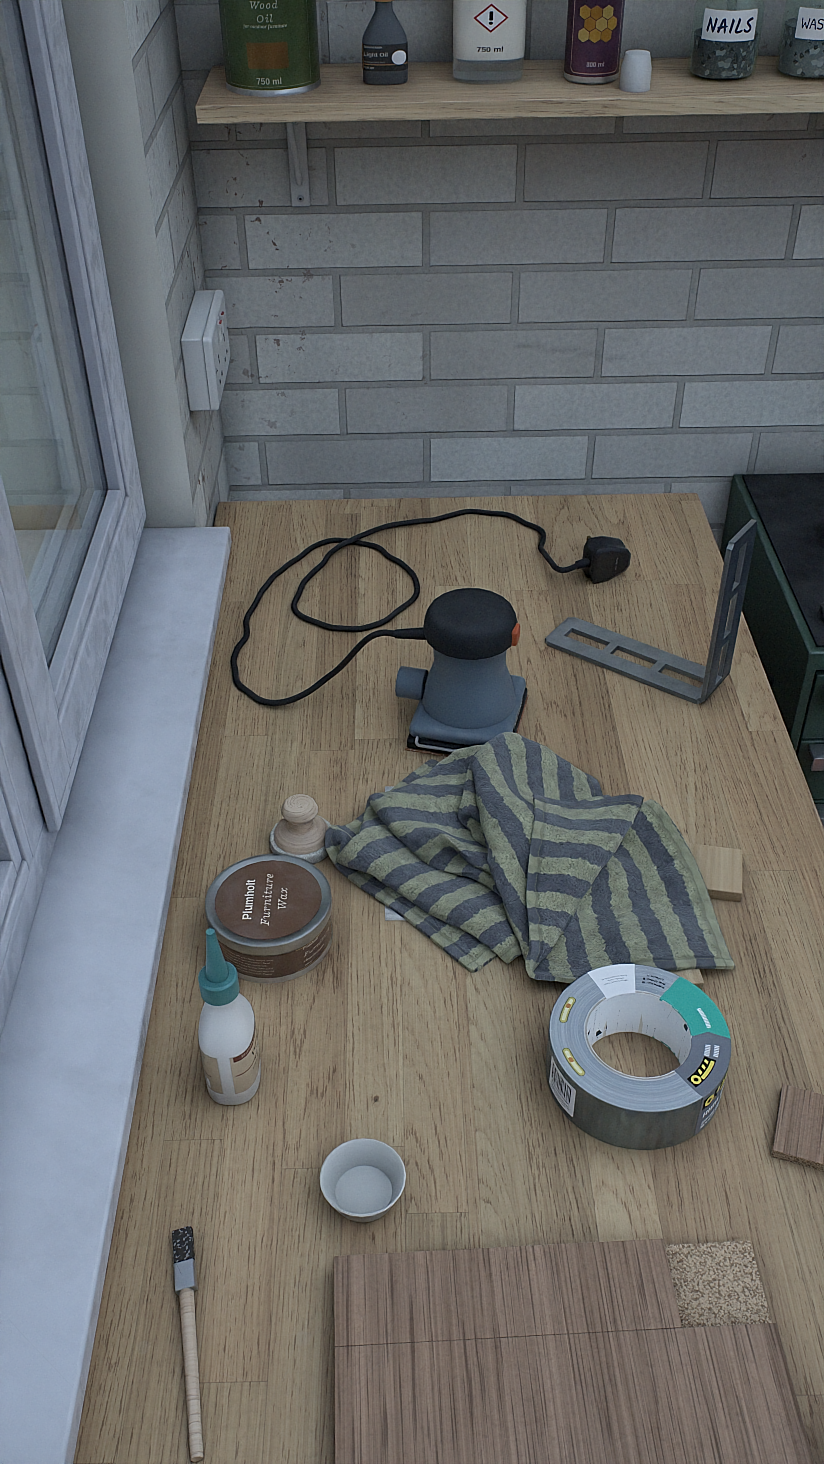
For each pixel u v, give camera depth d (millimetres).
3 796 956
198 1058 991
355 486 1786
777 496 1719
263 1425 784
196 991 1041
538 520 1602
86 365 1239
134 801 1122
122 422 1321
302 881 1070
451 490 1792
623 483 1789
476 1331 809
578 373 1683
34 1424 726
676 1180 907
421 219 1553
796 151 1509
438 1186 905
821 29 1316
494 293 1613
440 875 1123
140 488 1406
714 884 1108
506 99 1311
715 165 1517
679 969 1035
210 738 1286
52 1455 713
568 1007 964
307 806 1134
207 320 1437
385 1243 873
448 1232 879
